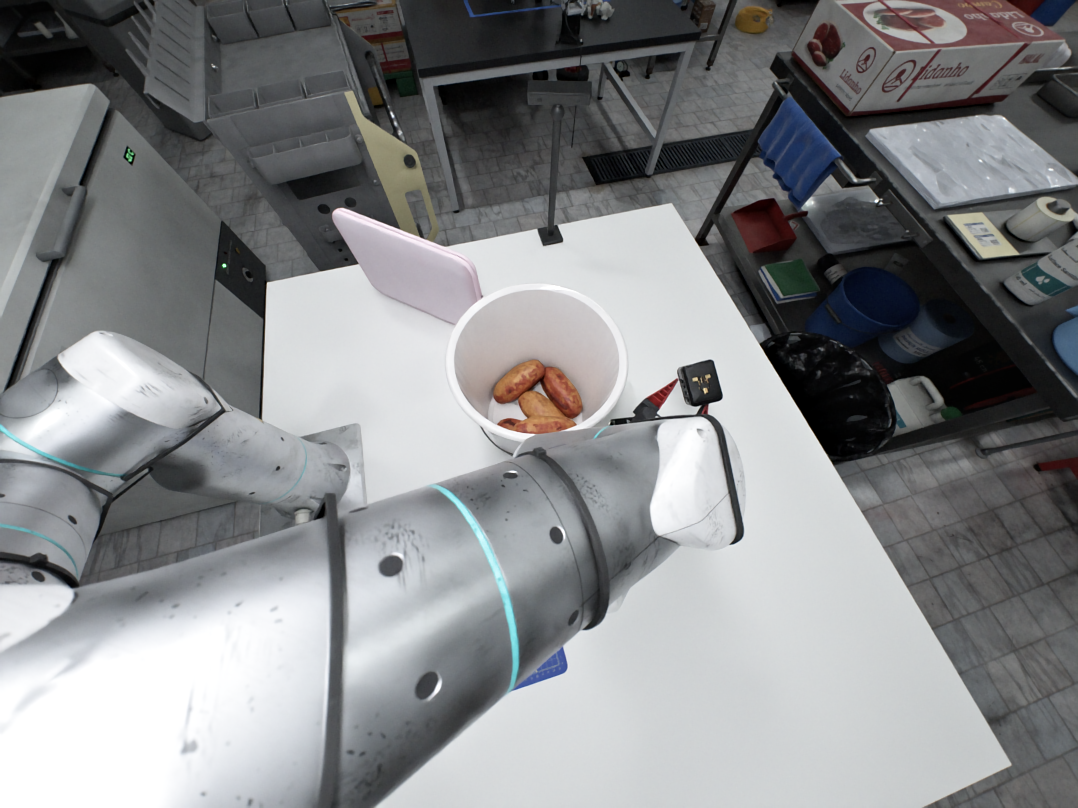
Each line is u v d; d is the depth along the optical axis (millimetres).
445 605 120
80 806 68
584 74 2608
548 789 523
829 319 1393
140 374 322
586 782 526
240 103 855
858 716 558
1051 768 1125
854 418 1127
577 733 549
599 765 534
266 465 494
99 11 1782
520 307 603
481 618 125
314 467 601
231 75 965
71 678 78
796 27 3089
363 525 133
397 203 1116
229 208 2130
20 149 981
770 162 1334
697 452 229
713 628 606
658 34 1587
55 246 866
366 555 121
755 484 705
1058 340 766
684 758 538
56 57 2837
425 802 516
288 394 776
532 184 2228
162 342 1156
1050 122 1116
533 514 160
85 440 307
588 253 946
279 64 988
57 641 83
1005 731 1164
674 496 210
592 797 519
